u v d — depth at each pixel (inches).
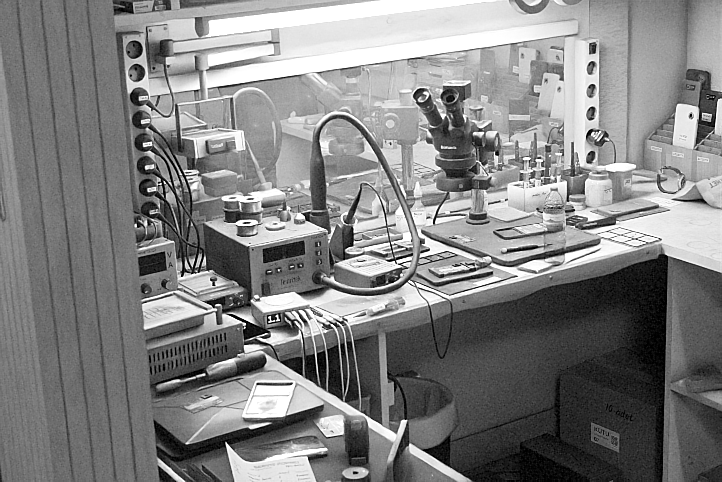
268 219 114.92
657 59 145.40
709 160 138.78
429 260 118.67
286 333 102.87
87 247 53.46
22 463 58.84
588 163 141.43
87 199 53.00
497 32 131.20
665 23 144.84
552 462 132.32
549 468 132.92
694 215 129.12
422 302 108.37
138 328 55.52
